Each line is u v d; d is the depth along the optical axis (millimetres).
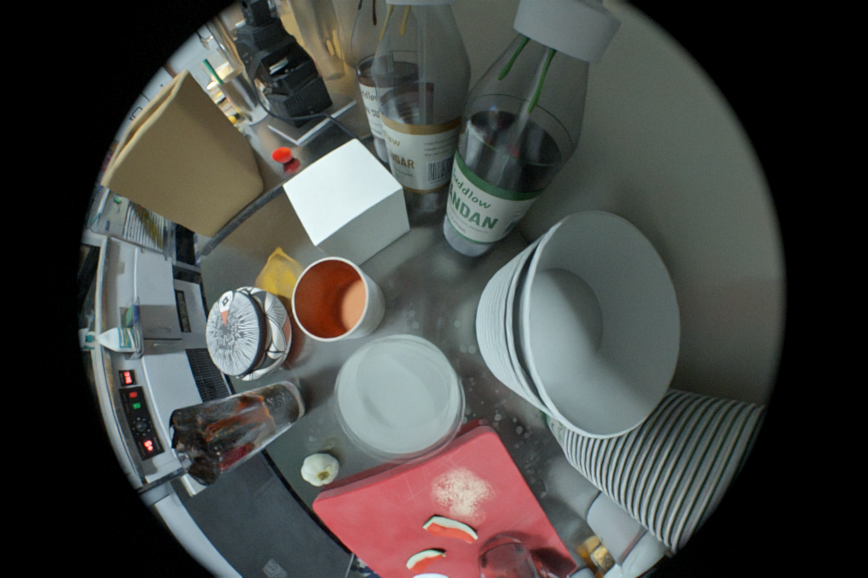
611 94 77
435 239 265
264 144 297
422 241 264
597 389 122
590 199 151
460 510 186
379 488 189
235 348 162
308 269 174
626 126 84
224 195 224
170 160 119
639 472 76
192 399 547
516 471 196
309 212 169
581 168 140
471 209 163
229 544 283
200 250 256
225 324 165
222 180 203
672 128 58
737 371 62
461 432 225
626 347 126
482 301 175
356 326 166
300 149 292
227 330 164
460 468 197
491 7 81
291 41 161
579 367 146
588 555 172
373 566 160
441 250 263
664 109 55
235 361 161
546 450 221
